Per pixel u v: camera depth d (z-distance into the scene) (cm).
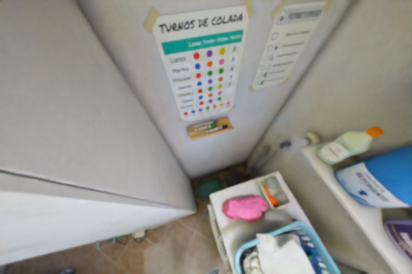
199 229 147.1
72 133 16.4
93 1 27.3
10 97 11.3
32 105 12.9
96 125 21.3
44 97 14.2
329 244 83.0
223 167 169.4
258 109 81.4
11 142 10.6
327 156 53.0
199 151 105.4
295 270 53.4
